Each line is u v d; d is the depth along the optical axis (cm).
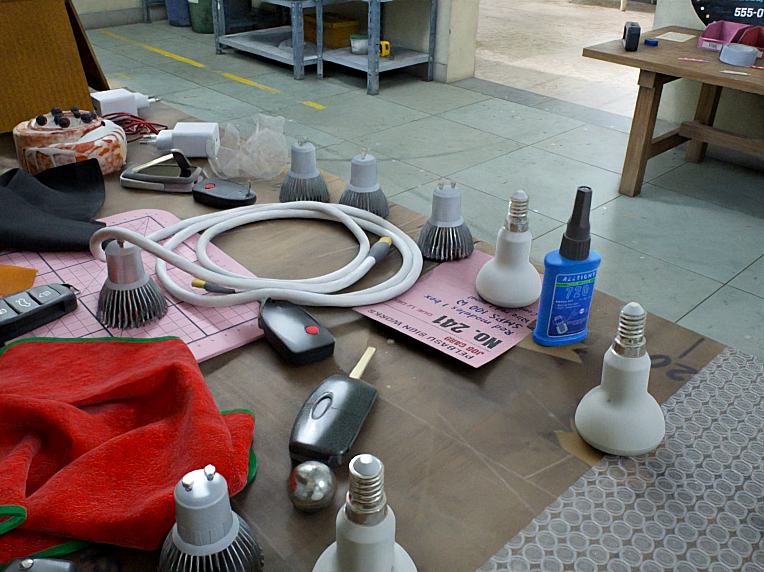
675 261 234.1
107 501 35.5
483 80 416.9
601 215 262.9
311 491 36.1
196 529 31.3
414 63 399.2
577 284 48.1
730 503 38.5
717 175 299.0
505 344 50.2
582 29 547.3
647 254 237.9
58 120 72.1
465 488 39.0
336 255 61.2
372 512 29.2
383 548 29.9
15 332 49.5
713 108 299.4
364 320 52.8
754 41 271.1
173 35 497.9
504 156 312.2
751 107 299.3
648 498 38.7
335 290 55.3
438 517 37.3
